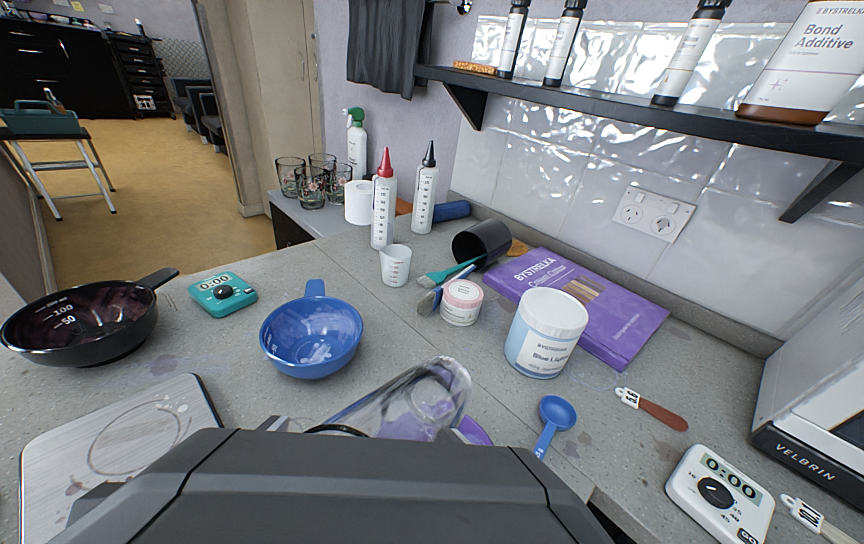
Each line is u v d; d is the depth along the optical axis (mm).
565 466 385
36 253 1790
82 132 2265
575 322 440
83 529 60
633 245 672
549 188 761
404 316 565
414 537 58
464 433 366
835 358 385
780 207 514
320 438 87
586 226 728
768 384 489
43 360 380
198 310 521
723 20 500
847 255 487
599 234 714
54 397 389
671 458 410
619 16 579
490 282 659
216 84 2121
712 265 593
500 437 405
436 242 790
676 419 449
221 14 1979
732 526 339
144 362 436
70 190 2639
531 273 683
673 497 365
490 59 762
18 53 3611
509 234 708
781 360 505
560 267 716
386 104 1063
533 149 758
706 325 619
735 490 368
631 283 688
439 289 565
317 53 1239
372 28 897
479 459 86
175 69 4719
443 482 73
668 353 564
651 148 600
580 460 393
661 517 355
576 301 478
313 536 55
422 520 63
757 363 570
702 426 453
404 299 602
